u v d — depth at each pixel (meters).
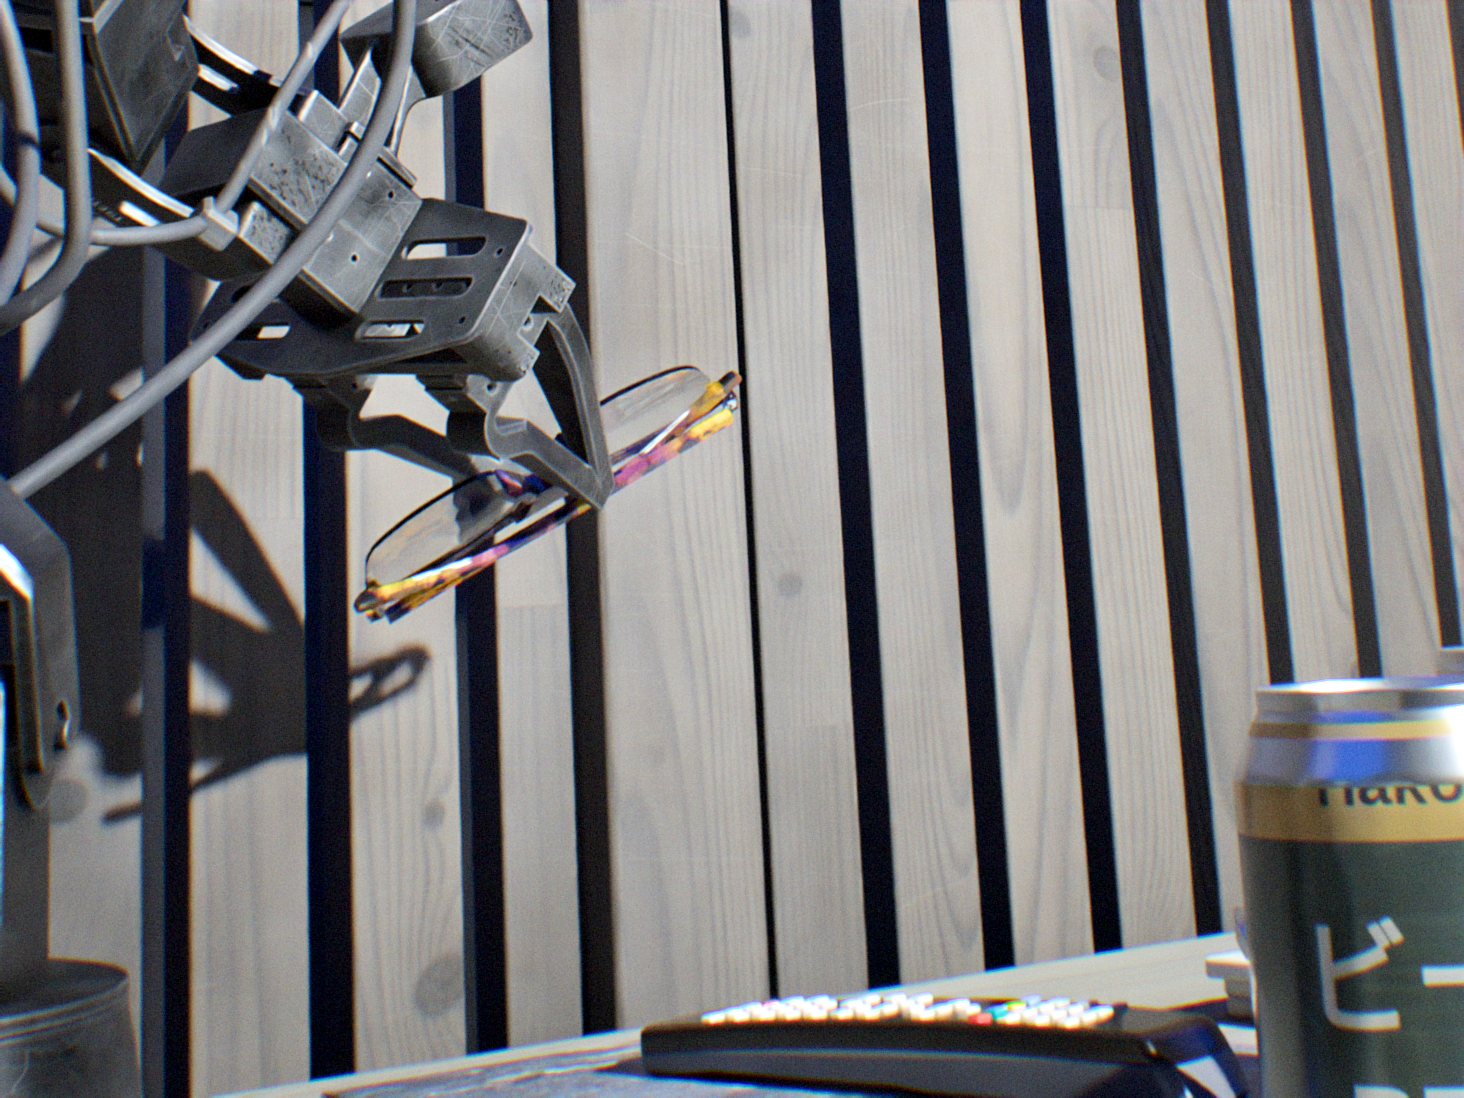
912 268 1.141
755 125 1.107
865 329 1.118
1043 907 1.106
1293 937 0.478
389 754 0.945
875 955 1.071
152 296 2.805
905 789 1.077
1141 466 1.195
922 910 1.069
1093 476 1.176
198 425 0.930
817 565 1.076
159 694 2.713
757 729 1.048
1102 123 1.229
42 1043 0.443
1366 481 1.281
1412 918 0.465
